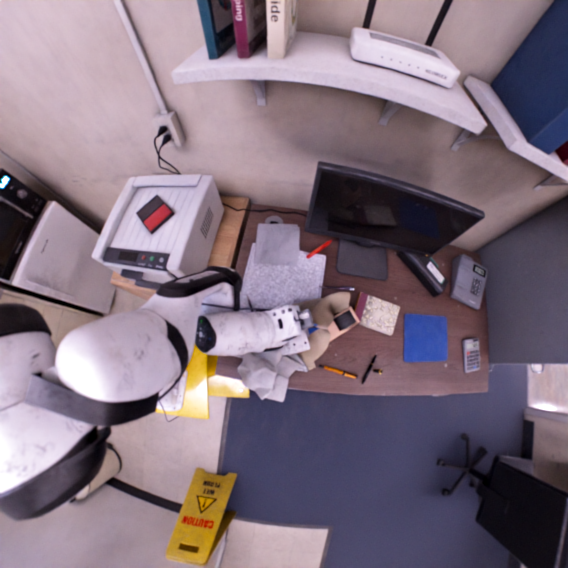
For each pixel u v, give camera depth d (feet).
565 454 2.703
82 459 0.400
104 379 0.470
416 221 1.806
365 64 0.788
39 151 1.998
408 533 3.283
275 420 4.289
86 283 3.814
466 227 1.647
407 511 3.489
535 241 1.872
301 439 4.164
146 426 4.081
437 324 2.524
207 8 0.539
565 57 0.442
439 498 3.541
